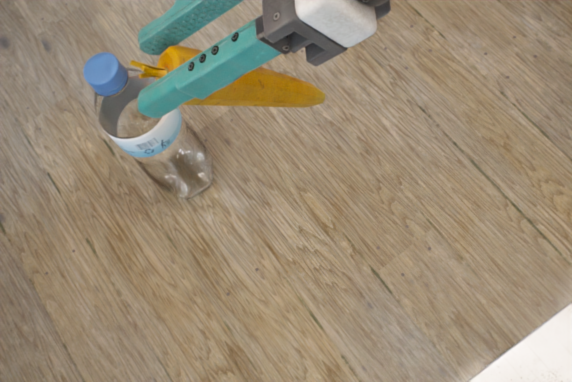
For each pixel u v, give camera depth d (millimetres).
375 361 673
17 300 768
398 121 765
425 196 727
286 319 705
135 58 863
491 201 712
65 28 902
